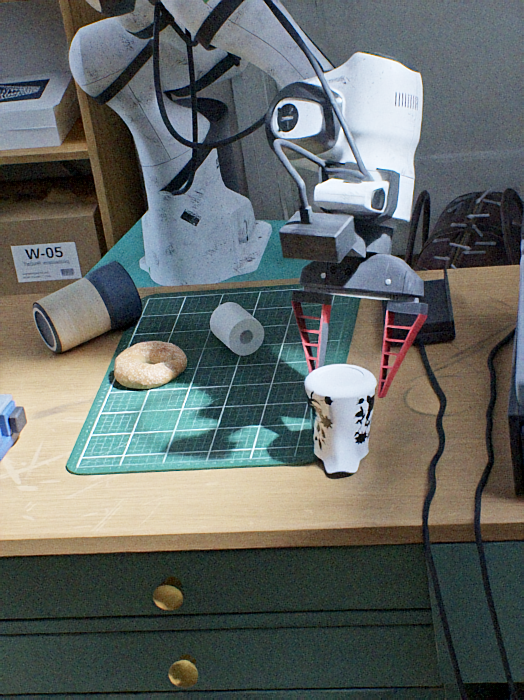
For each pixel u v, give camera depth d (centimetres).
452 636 210.4
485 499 206.3
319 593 214.2
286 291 256.3
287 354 240.7
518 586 206.1
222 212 286.2
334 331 244.4
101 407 235.4
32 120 435.4
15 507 218.3
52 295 248.9
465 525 203.6
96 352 249.3
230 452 221.6
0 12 454.3
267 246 296.6
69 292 248.7
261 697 222.1
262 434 224.2
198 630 219.3
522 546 203.8
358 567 211.8
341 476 214.4
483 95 457.5
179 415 230.9
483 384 228.0
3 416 228.4
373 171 213.2
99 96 277.0
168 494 216.2
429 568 205.6
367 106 213.7
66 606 220.3
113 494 217.8
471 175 466.9
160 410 232.6
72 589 219.1
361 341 241.7
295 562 212.8
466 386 228.1
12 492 221.3
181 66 273.4
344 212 214.7
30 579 219.3
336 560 211.8
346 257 216.5
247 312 242.8
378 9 451.7
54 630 222.1
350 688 219.9
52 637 222.7
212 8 228.2
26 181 466.5
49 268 450.5
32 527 214.1
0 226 447.2
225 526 208.8
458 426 220.3
